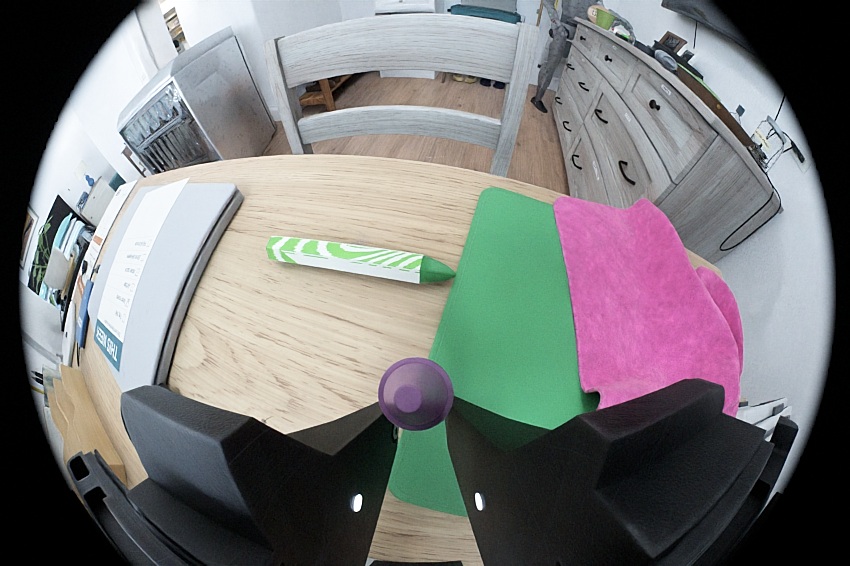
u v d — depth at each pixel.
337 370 0.127
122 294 0.123
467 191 0.170
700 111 0.188
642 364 0.118
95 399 0.088
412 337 0.134
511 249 0.150
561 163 1.234
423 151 1.238
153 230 0.148
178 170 0.213
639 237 0.149
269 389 0.121
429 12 1.208
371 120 0.364
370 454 0.052
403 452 0.109
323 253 0.135
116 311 0.116
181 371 0.121
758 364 0.219
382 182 0.174
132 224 0.158
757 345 0.240
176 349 0.126
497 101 1.491
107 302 0.119
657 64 0.259
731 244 0.364
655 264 0.133
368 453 0.051
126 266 0.135
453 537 0.092
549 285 0.141
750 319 0.287
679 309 0.108
